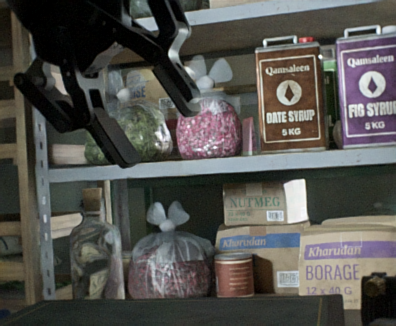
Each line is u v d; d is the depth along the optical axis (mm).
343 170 3145
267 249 1825
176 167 1644
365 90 1554
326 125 1646
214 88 3728
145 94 1978
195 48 2051
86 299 460
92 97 464
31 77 466
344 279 1530
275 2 1565
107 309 421
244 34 1881
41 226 1770
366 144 1553
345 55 1572
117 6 430
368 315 389
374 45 1545
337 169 3154
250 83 3890
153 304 429
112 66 2253
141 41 422
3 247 3679
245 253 1813
